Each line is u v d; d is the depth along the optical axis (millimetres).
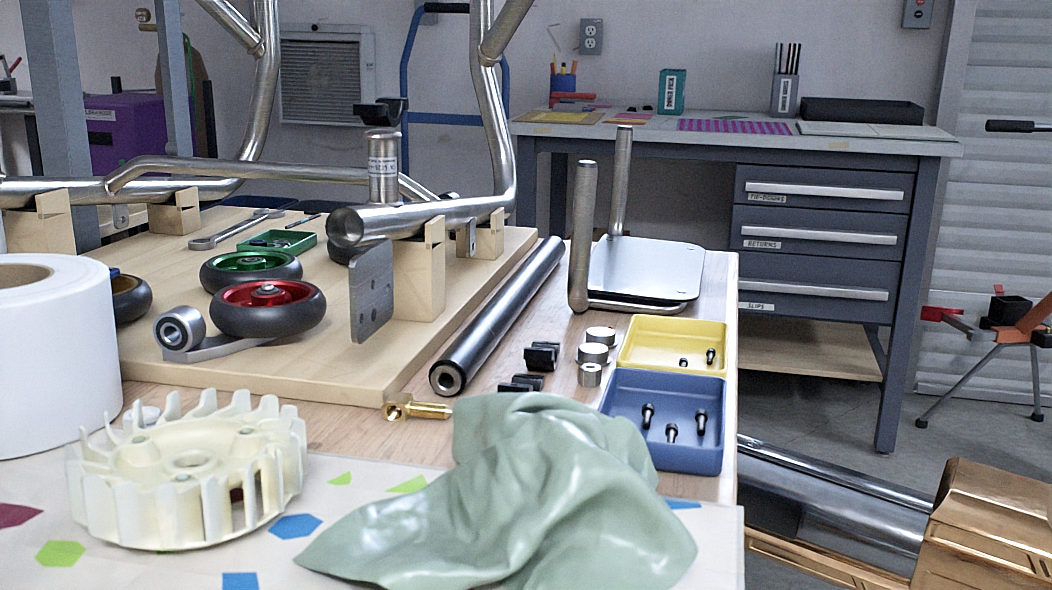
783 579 2026
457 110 3197
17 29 3480
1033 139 2779
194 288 920
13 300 583
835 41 2866
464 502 519
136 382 734
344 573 469
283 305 753
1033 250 2861
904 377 2519
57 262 676
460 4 2776
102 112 2797
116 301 782
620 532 490
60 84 1043
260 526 533
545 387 742
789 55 2759
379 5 3148
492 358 802
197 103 3198
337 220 698
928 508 1575
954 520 1468
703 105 3010
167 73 1283
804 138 2353
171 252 1051
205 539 518
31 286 612
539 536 460
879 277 2469
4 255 694
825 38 2870
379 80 3227
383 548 499
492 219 1034
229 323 745
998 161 2819
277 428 575
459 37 3120
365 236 683
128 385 728
